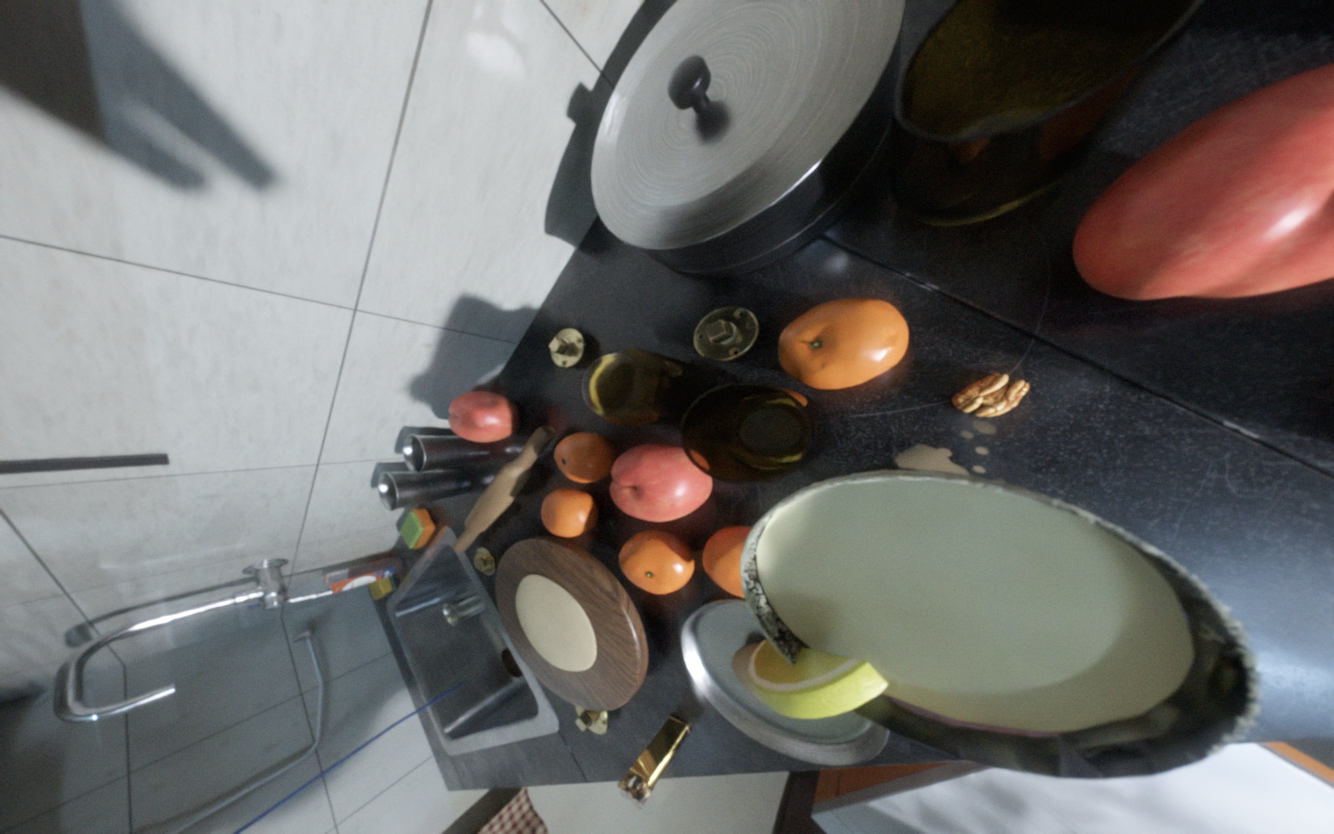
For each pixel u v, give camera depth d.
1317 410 0.135
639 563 0.283
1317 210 0.097
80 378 0.251
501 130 0.249
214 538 0.466
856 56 0.155
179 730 0.613
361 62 0.194
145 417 0.295
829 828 0.349
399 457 0.515
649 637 0.350
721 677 0.302
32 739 0.540
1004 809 0.268
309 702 0.718
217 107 0.183
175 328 0.253
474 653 0.842
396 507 0.456
